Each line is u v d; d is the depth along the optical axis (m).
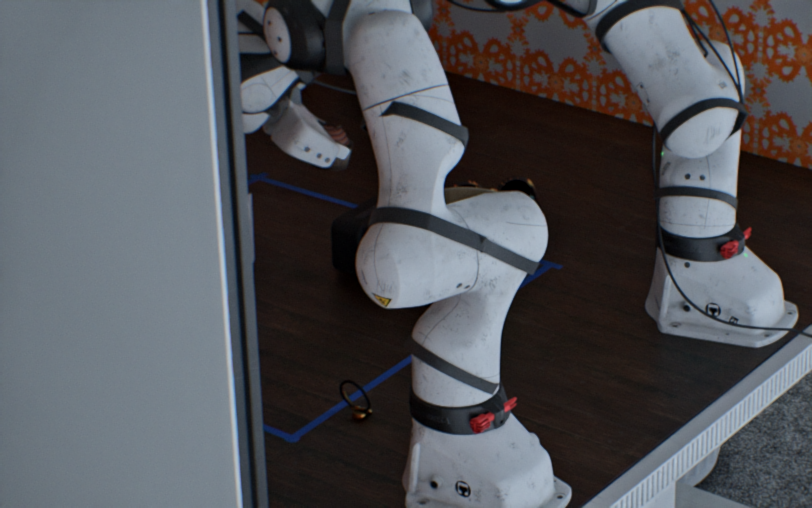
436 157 2.861
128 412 2.452
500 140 4.038
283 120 3.388
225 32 2.194
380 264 2.830
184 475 2.440
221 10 2.186
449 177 3.905
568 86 4.164
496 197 2.922
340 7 2.898
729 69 3.332
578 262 3.631
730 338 3.400
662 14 3.262
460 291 2.901
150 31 2.206
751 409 3.302
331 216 3.773
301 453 3.134
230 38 2.199
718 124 3.235
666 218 3.401
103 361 2.442
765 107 3.941
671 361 3.357
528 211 2.925
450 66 4.303
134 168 2.295
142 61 2.228
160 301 2.352
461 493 2.992
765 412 5.060
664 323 3.436
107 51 2.251
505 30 4.196
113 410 2.465
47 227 2.408
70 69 2.292
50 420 2.535
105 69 2.263
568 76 4.155
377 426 3.196
